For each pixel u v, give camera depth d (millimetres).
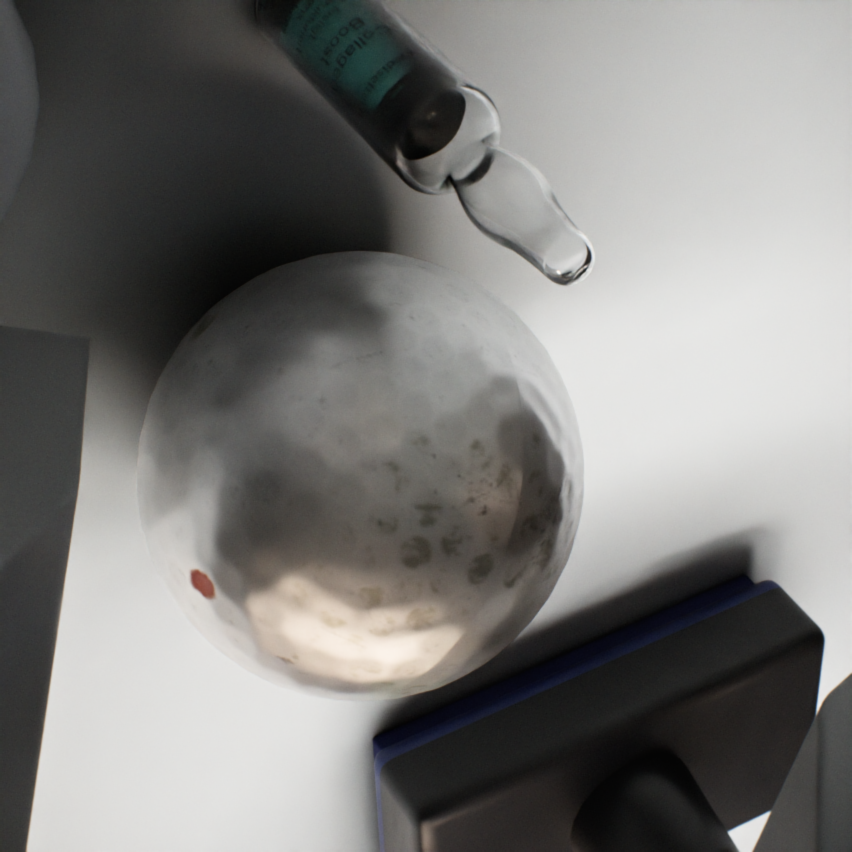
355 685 200
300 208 216
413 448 189
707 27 229
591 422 256
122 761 249
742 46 233
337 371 191
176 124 203
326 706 261
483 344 196
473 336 196
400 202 222
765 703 279
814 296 263
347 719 264
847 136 250
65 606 230
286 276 201
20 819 166
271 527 190
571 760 264
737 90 237
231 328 198
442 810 258
